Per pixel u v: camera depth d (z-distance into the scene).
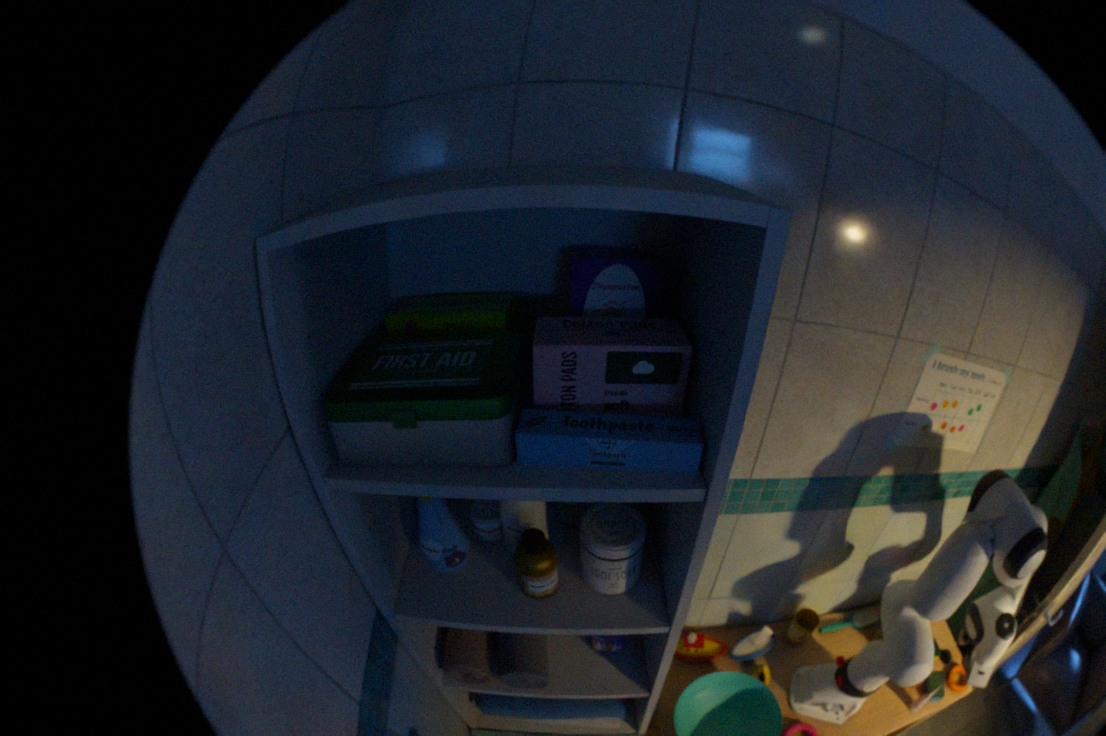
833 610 1.189
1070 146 0.364
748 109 0.432
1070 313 0.649
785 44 0.366
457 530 0.553
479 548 0.621
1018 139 0.405
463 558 0.571
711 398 0.407
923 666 0.649
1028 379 0.755
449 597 0.543
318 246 0.291
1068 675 1.036
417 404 0.345
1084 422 0.868
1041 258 0.565
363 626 0.433
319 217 0.209
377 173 0.399
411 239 0.458
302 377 0.304
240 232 0.171
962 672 0.962
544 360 0.406
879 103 0.416
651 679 0.709
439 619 0.512
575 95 0.401
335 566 0.387
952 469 0.889
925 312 0.633
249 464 0.236
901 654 0.689
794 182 0.498
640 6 0.324
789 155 0.474
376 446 0.361
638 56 0.376
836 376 0.692
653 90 0.409
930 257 0.572
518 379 0.434
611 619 0.561
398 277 0.485
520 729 0.839
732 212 0.263
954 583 0.596
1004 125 0.394
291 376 0.283
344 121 0.268
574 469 0.414
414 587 0.541
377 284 0.450
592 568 0.564
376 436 0.355
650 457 0.413
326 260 0.313
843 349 0.663
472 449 0.382
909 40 0.333
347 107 0.260
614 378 0.432
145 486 0.078
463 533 0.570
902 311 0.629
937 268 0.584
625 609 0.577
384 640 0.489
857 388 0.712
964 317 0.644
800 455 0.786
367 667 0.416
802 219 0.531
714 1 0.322
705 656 1.006
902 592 0.760
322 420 0.349
